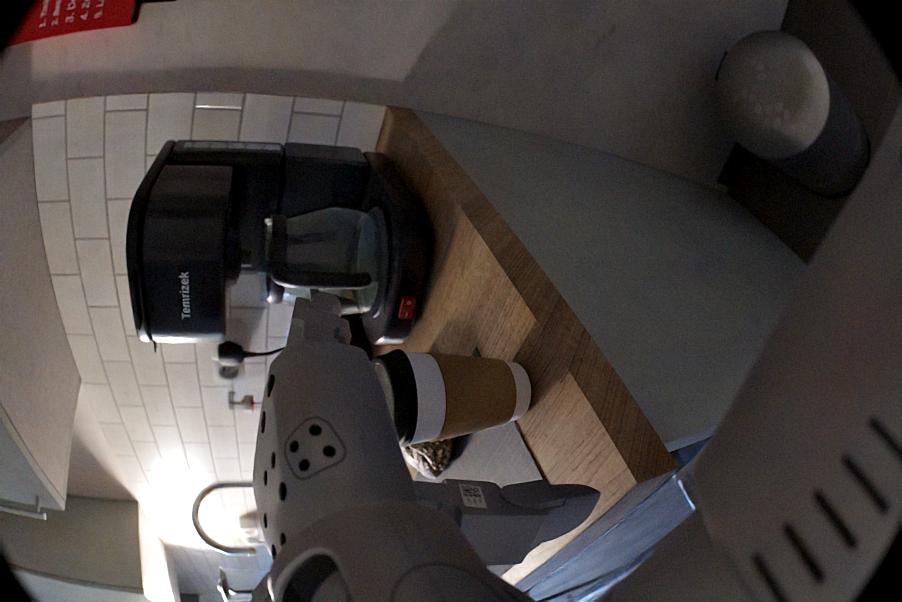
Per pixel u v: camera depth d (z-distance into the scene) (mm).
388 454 134
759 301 518
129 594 892
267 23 521
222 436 1035
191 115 560
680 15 676
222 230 402
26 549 772
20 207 455
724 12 683
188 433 991
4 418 393
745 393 62
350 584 84
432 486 154
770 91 562
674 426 283
